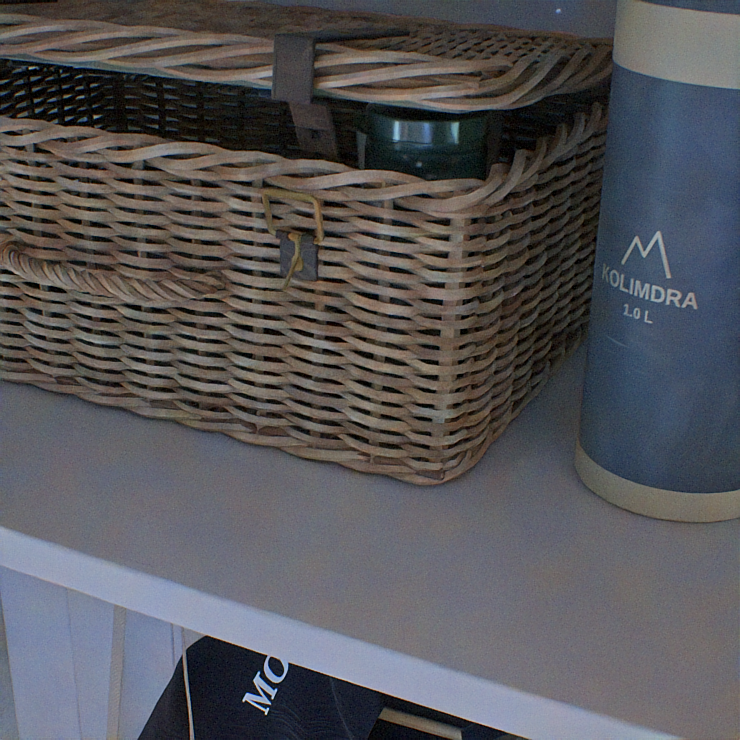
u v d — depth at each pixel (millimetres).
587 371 636
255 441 675
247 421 674
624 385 606
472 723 1110
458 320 607
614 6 858
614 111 580
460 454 648
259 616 545
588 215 752
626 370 603
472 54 645
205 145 625
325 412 650
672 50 537
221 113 928
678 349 583
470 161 612
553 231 694
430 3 915
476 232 597
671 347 584
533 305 687
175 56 607
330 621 539
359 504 628
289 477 651
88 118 936
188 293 633
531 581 570
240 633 554
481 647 525
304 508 623
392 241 625
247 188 617
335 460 659
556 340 754
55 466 655
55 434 687
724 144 542
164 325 694
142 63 618
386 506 627
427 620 541
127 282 635
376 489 642
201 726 1169
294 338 641
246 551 587
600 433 627
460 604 553
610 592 563
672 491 611
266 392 660
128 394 709
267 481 647
